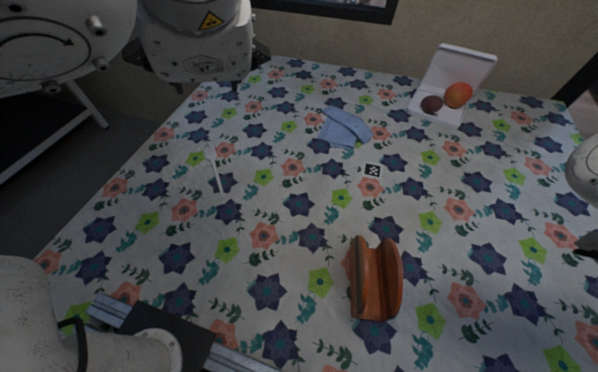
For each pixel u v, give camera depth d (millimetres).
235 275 551
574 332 479
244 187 693
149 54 214
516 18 843
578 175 206
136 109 2052
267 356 462
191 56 221
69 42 71
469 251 577
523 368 447
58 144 1949
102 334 302
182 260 572
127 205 663
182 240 601
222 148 785
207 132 830
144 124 2079
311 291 529
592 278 538
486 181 696
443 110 868
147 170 734
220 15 166
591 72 958
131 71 1707
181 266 564
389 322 493
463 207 647
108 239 605
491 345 468
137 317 462
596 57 888
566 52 868
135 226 625
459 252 576
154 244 596
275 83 998
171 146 793
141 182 708
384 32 1008
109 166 1806
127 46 243
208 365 423
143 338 385
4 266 232
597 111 2107
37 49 68
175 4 148
